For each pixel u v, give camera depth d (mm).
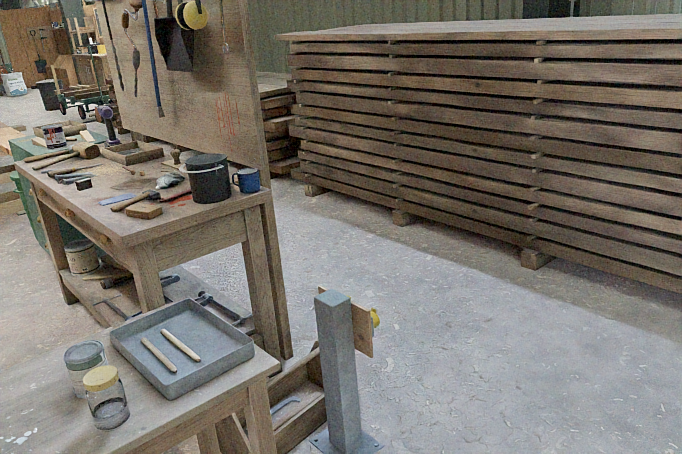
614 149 2732
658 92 2506
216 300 2741
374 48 3758
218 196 2122
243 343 1454
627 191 2739
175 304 1616
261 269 2336
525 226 3254
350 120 4170
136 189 2376
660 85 2601
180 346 1456
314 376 2403
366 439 2106
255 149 2225
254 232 2270
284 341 2587
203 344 1480
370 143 4068
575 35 2713
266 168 2305
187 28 2133
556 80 2965
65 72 13450
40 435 1209
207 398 1279
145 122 3031
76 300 3329
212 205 2101
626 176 2721
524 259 3271
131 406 1274
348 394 1966
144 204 2081
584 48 2694
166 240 2044
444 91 3500
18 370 1444
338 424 2015
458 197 3578
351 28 4552
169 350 1466
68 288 3191
